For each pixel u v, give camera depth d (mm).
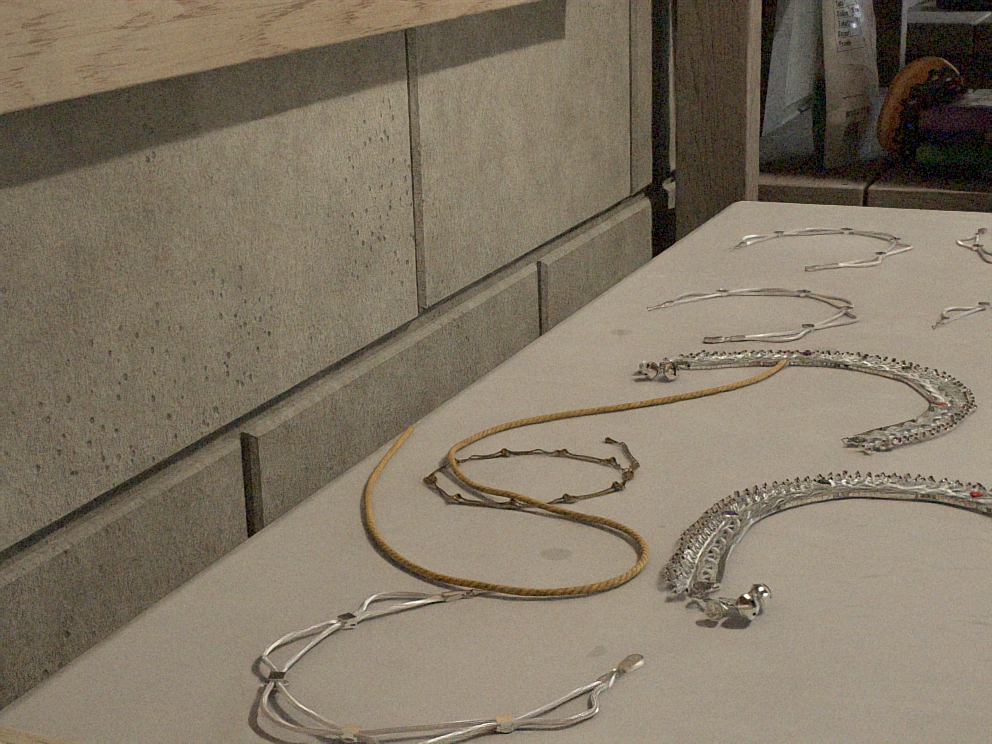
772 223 1191
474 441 750
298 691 523
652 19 1363
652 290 1011
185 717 509
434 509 670
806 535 632
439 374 1039
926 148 1396
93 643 727
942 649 537
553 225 1200
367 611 572
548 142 1177
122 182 717
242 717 508
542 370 854
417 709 509
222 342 801
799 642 545
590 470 709
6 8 590
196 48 702
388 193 950
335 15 810
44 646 695
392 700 515
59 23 618
